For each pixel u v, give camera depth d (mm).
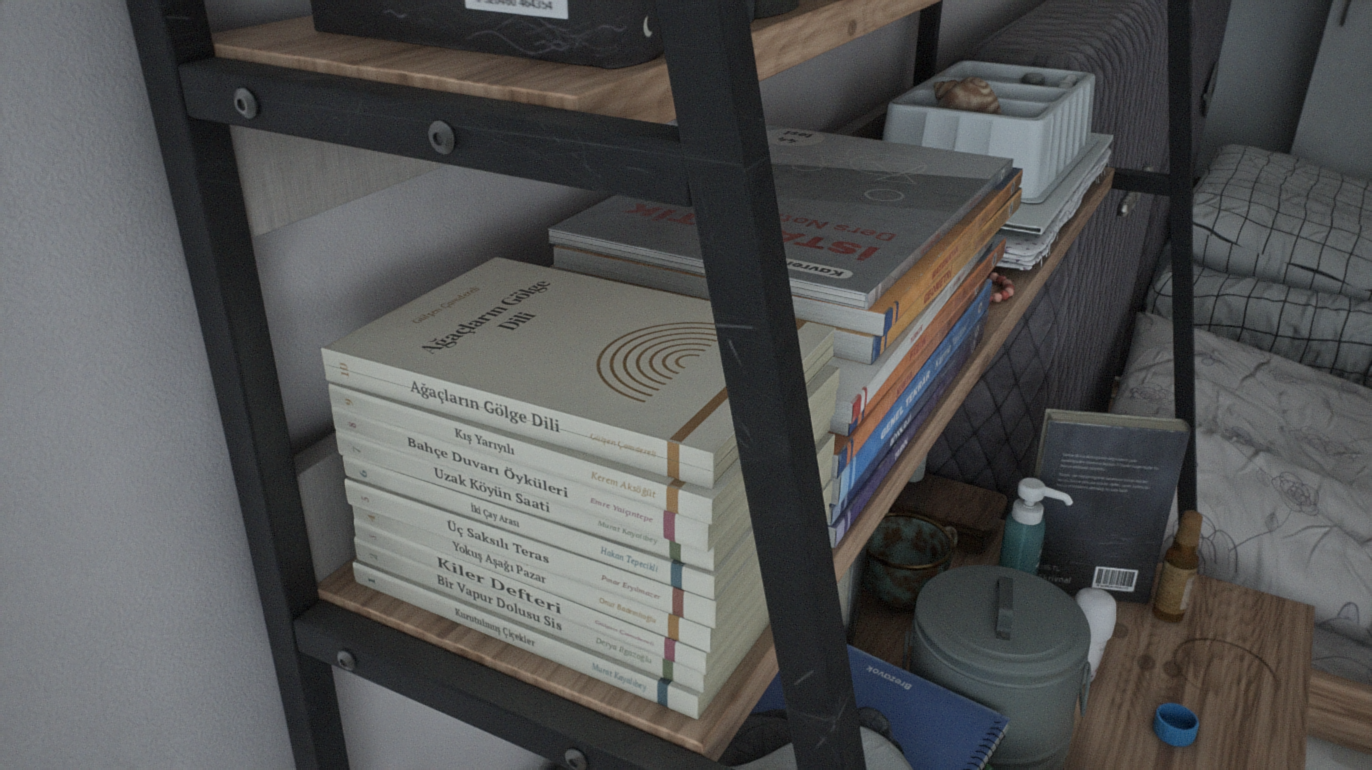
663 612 458
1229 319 2569
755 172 325
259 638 571
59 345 438
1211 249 2598
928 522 1303
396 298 603
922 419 697
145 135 450
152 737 525
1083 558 1287
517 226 686
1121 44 1427
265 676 581
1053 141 1008
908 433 672
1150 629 1263
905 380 638
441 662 510
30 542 447
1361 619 1446
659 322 521
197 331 493
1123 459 1221
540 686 497
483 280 566
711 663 462
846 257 610
